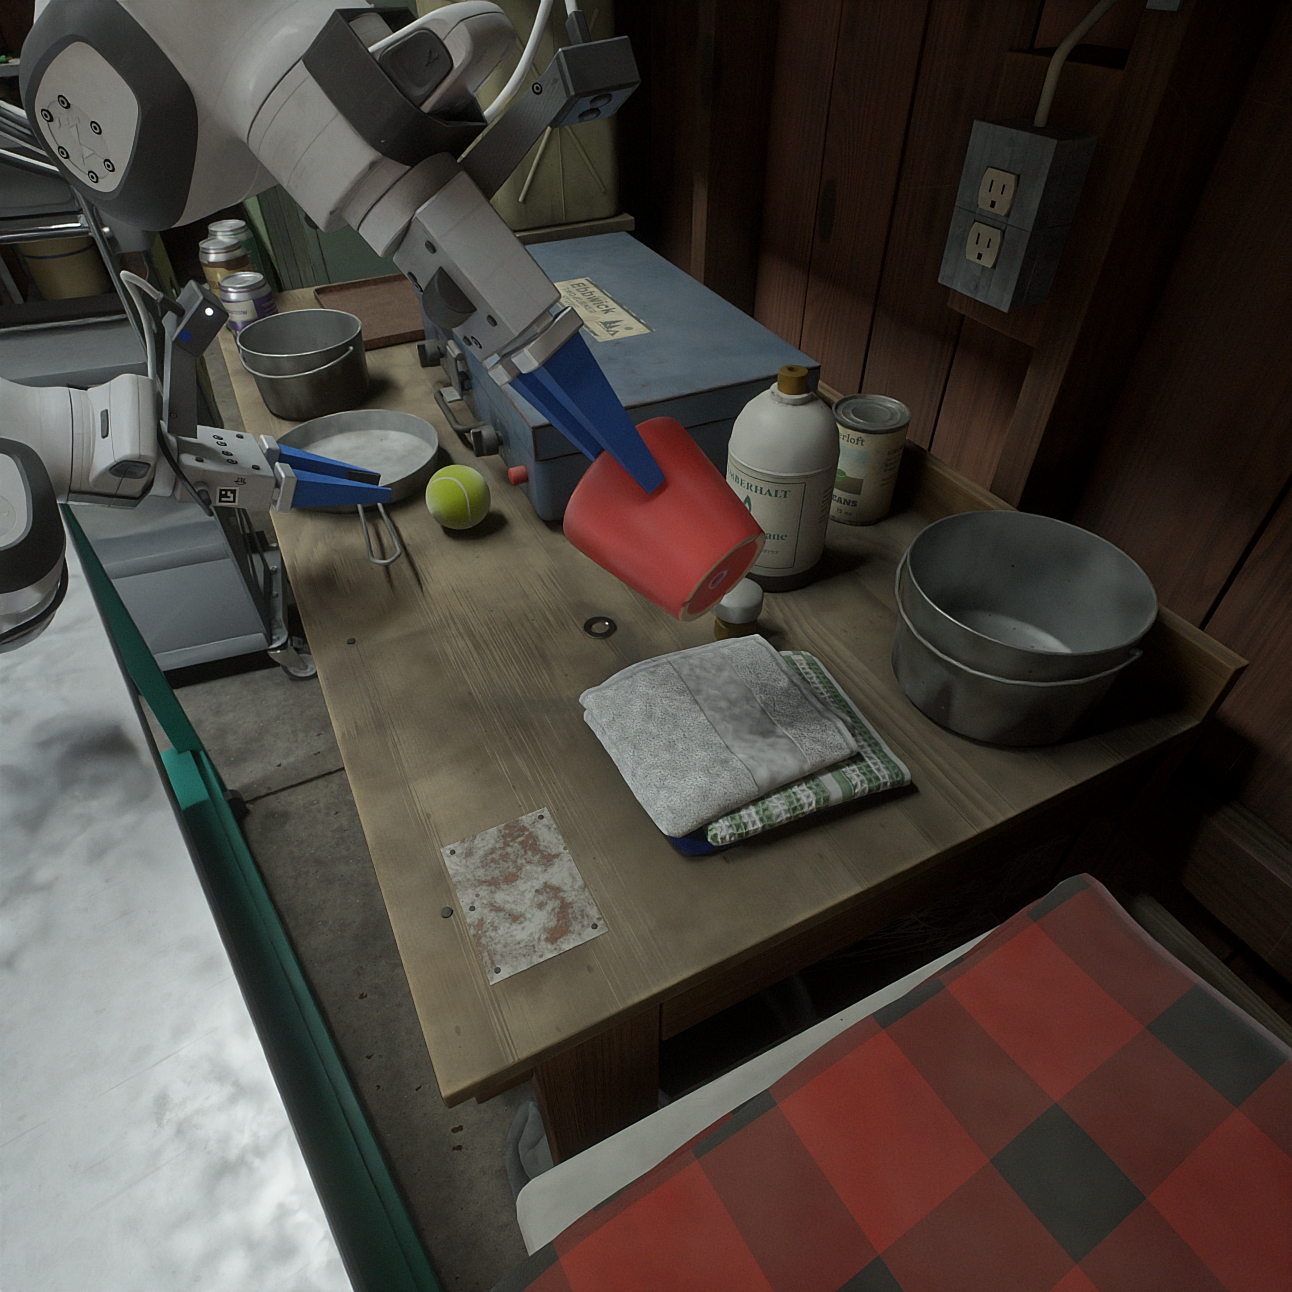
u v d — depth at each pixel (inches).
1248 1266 12.97
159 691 51.77
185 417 25.87
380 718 26.35
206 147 15.63
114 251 49.28
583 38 16.85
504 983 19.89
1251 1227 13.33
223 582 63.69
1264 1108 14.62
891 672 27.75
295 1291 16.73
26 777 26.60
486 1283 40.92
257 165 17.56
